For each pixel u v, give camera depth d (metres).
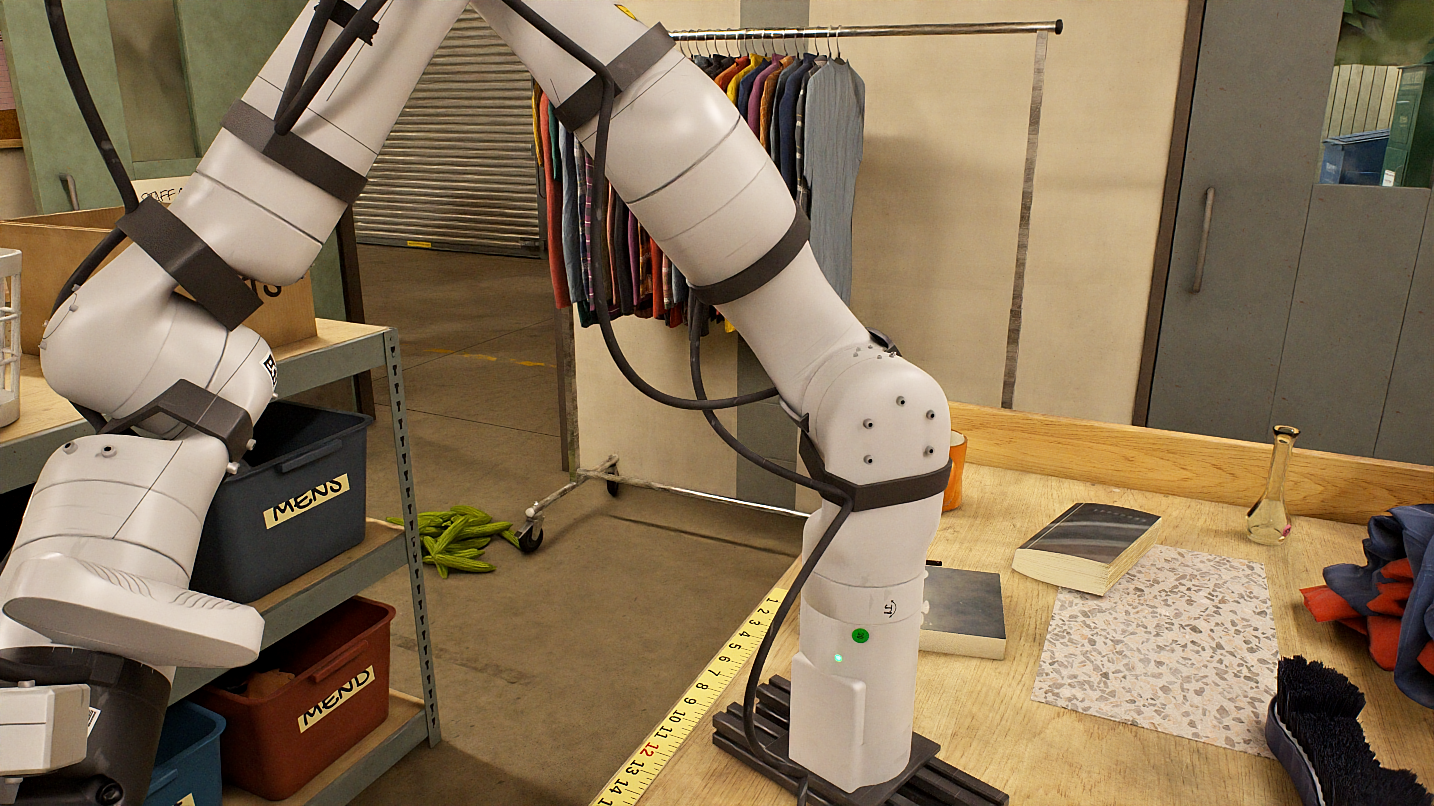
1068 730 0.830
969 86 2.681
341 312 3.966
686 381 3.365
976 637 0.934
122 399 0.441
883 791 0.705
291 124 0.439
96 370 0.429
